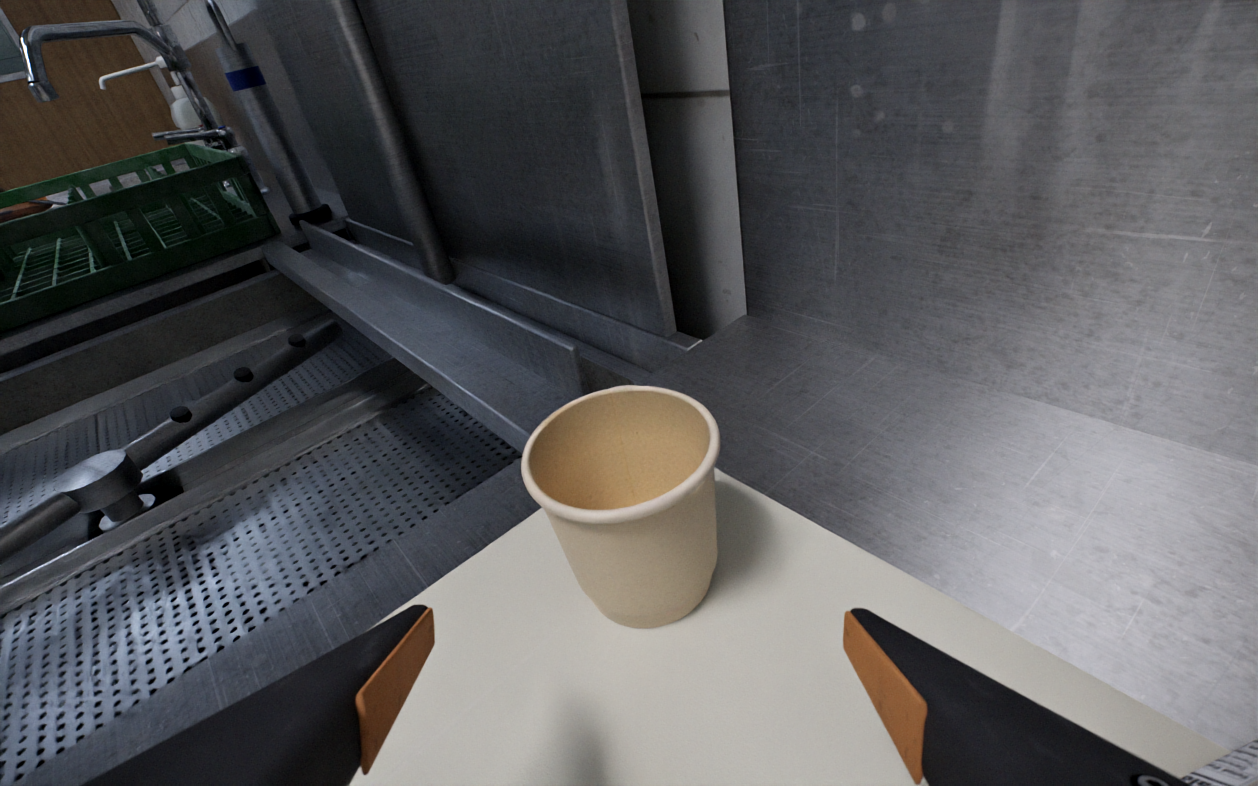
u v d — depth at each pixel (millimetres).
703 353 341
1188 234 194
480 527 259
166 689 220
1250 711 151
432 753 180
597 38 289
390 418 538
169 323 692
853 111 258
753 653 187
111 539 450
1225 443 214
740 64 288
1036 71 203
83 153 2067
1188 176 187
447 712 190
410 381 561
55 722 336
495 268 509
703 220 392
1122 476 217
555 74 326
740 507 238
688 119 361
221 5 1013
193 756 80
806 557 212
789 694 174
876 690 110
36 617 410
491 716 186
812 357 317
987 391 269
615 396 210
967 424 254
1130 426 235
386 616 228
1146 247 204
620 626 204
